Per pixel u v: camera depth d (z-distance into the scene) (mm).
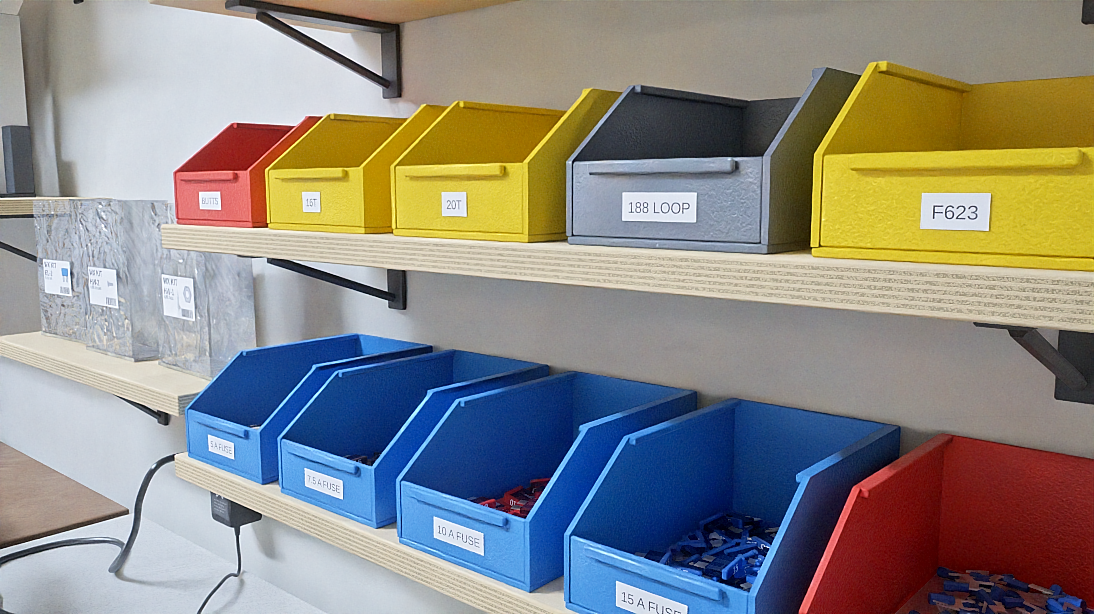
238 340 762
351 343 779
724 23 532
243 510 914
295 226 549
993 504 445
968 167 289
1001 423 452
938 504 458
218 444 641
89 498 1167
